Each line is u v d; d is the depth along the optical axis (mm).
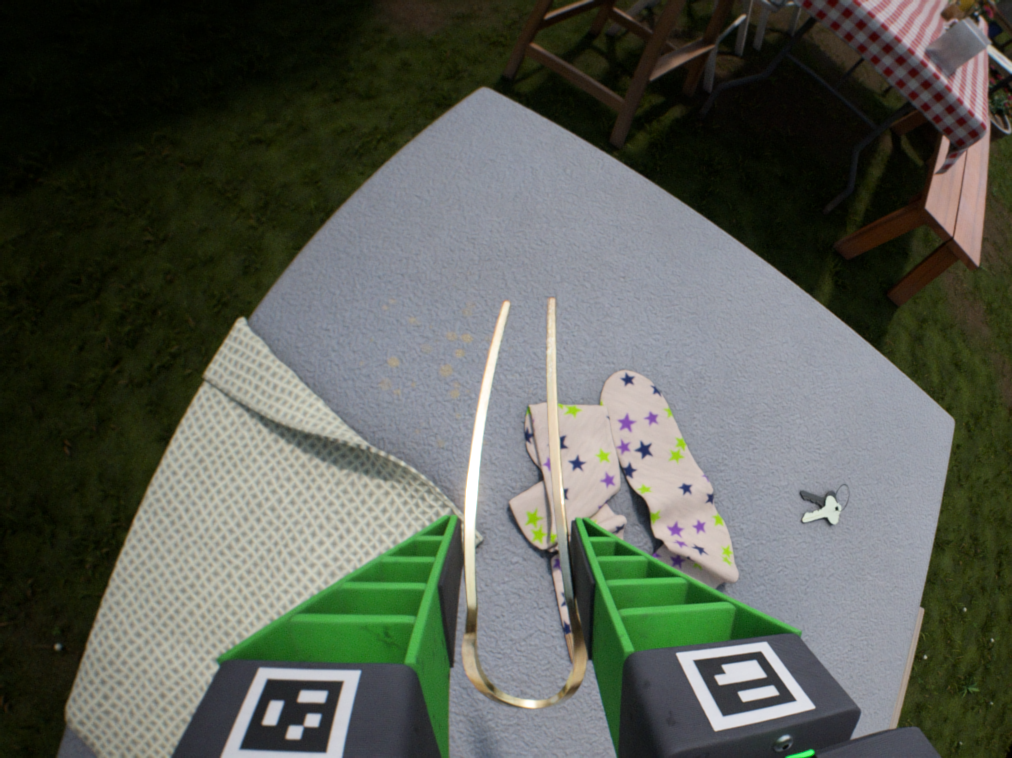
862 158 1864
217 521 179
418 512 278
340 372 248
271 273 596
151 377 416
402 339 279
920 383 1833
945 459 641
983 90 1126
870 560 533
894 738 69
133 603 129
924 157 2227
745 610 99
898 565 559
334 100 625
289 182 588
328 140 638
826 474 509
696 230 447
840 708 75
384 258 266
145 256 375
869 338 1655
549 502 335
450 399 301
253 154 512
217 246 493
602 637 92
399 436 276
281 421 207
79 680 94
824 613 486
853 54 2046
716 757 64
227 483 187
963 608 1806
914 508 588
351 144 681
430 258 291
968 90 1045
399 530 269
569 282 364
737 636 102
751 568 443
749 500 450
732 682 75
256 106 485
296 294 221
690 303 435
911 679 1611
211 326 508
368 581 75
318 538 231
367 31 636
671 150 1272
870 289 1734
